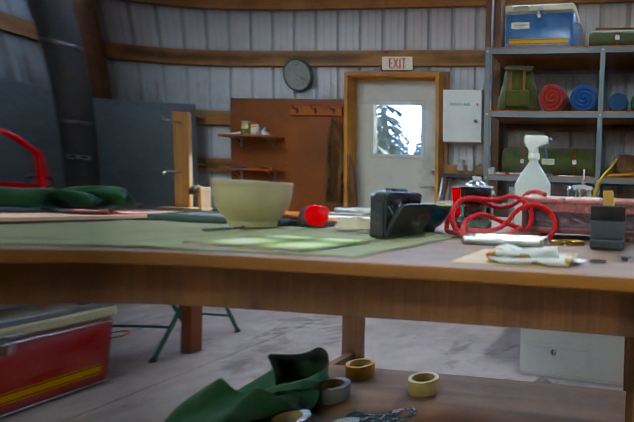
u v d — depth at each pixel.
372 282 0.762
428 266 0.631
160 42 4.888
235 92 4.784
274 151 4.683
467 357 2.761
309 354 1.619
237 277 0.799
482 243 0.901
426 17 4.443
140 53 4.863
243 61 4.711
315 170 4.626
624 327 0.703
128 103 4.743
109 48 4.902
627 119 3.877
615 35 3.588
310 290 0.780
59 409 2.189
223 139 4.830
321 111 4.563
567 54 3.775
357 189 4.605
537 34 3.755
